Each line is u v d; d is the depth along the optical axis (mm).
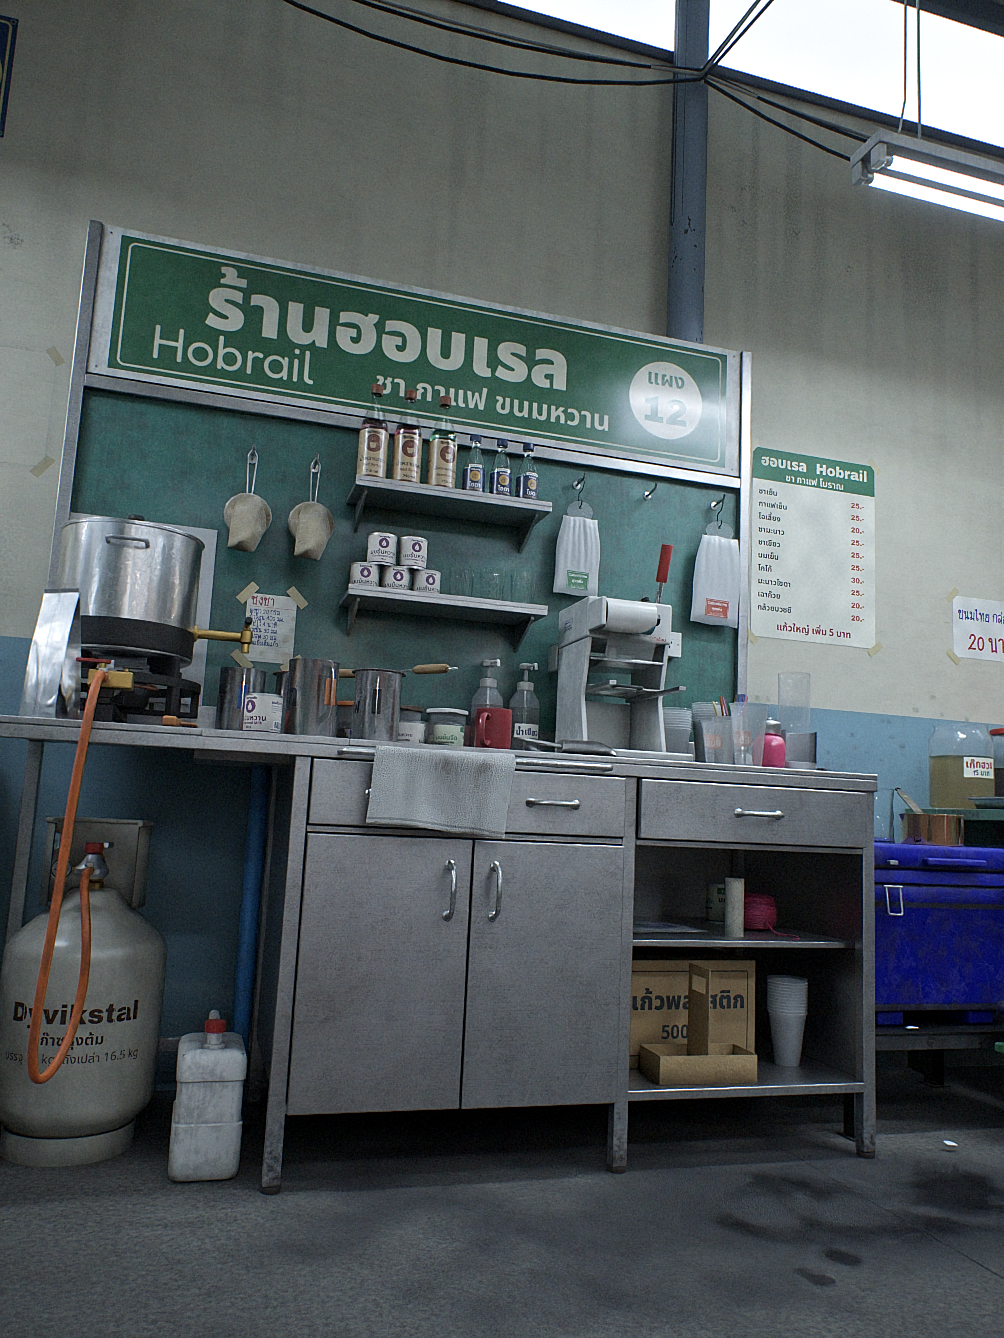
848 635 3241
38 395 2599
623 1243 1710
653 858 2800
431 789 1967
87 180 2703
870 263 3453
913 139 2390
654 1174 2055
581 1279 1568
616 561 2878
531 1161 2098
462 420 2780
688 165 3148
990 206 2542
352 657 2619
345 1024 1912
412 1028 1948
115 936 2027
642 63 3103
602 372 2927
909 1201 1972
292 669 2079
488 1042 1988
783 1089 2183
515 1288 1528
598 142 3191
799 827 2252
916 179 2495
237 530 2433
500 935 2021
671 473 2943
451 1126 2309
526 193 3092
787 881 2630
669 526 2942
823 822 2272
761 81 3396
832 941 2339
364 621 2640
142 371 2540
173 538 2198
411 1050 1942
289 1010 1902
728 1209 1886
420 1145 2166
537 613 2604
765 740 2433
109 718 1905
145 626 2138
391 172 2968
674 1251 1688
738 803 2215
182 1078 1899
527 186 3096
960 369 3514
